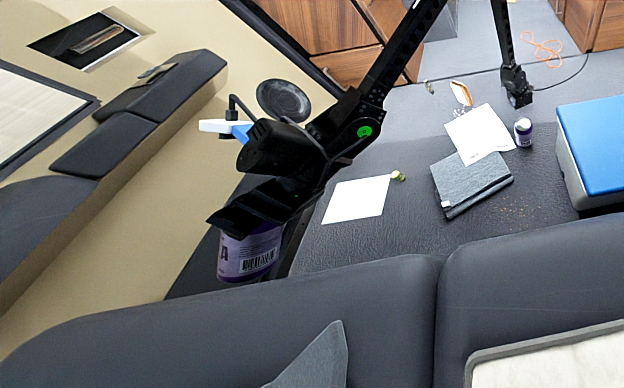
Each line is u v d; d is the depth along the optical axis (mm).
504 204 619
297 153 277
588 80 906
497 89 922
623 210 579
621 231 194
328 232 615
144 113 373
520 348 151
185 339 166
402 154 759
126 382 152
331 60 806
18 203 257
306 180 308
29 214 261
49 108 316
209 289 423
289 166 275
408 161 739
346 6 678
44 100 313
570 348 153
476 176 640
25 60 304
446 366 151
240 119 575
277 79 688
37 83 310
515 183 655
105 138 329
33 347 172
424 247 568
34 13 315
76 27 370
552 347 154
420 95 945
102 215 351
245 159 252
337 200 672
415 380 156
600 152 442
